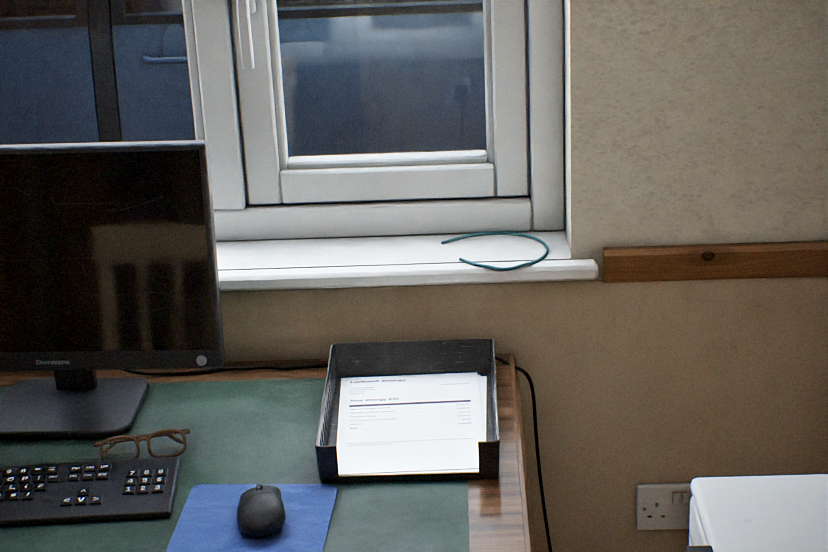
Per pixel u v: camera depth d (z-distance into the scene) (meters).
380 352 2.374
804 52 2.277
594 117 2.322
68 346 2.241
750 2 2.250
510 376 2.374
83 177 2.162
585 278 2.387
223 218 2.523
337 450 2.164
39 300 2.222
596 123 2.325
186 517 2.021
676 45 2.277
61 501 2.047
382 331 2.463
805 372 2.477
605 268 2.403
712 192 2.364
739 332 2.452
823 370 2.475
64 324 2.231
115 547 1.966
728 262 2.394
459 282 2.394
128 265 2.198
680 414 2.510
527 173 2.498
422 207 2.510
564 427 2.523
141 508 2.032
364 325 2.459
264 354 2.482
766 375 2.480
